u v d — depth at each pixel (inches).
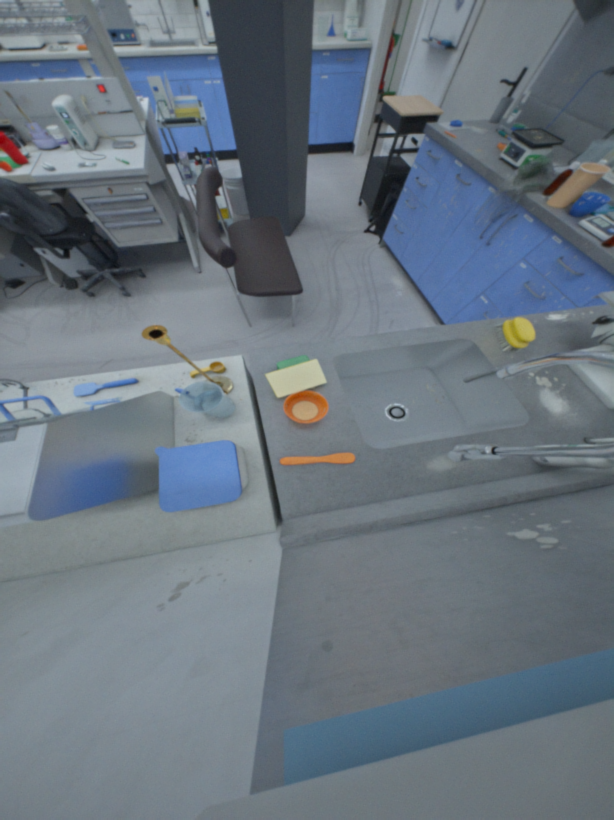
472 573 8.77
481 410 26.81
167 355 66.27
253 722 5.10
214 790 4.14
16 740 5.53
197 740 4.94
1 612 11.90
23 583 15.35
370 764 2.24
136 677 6.73
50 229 54.82
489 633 6.19
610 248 33.28
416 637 6.42
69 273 78.59
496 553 9.82
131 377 23.61
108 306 74.92
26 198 48.27
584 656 3.21
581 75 44.61
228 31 48.66
